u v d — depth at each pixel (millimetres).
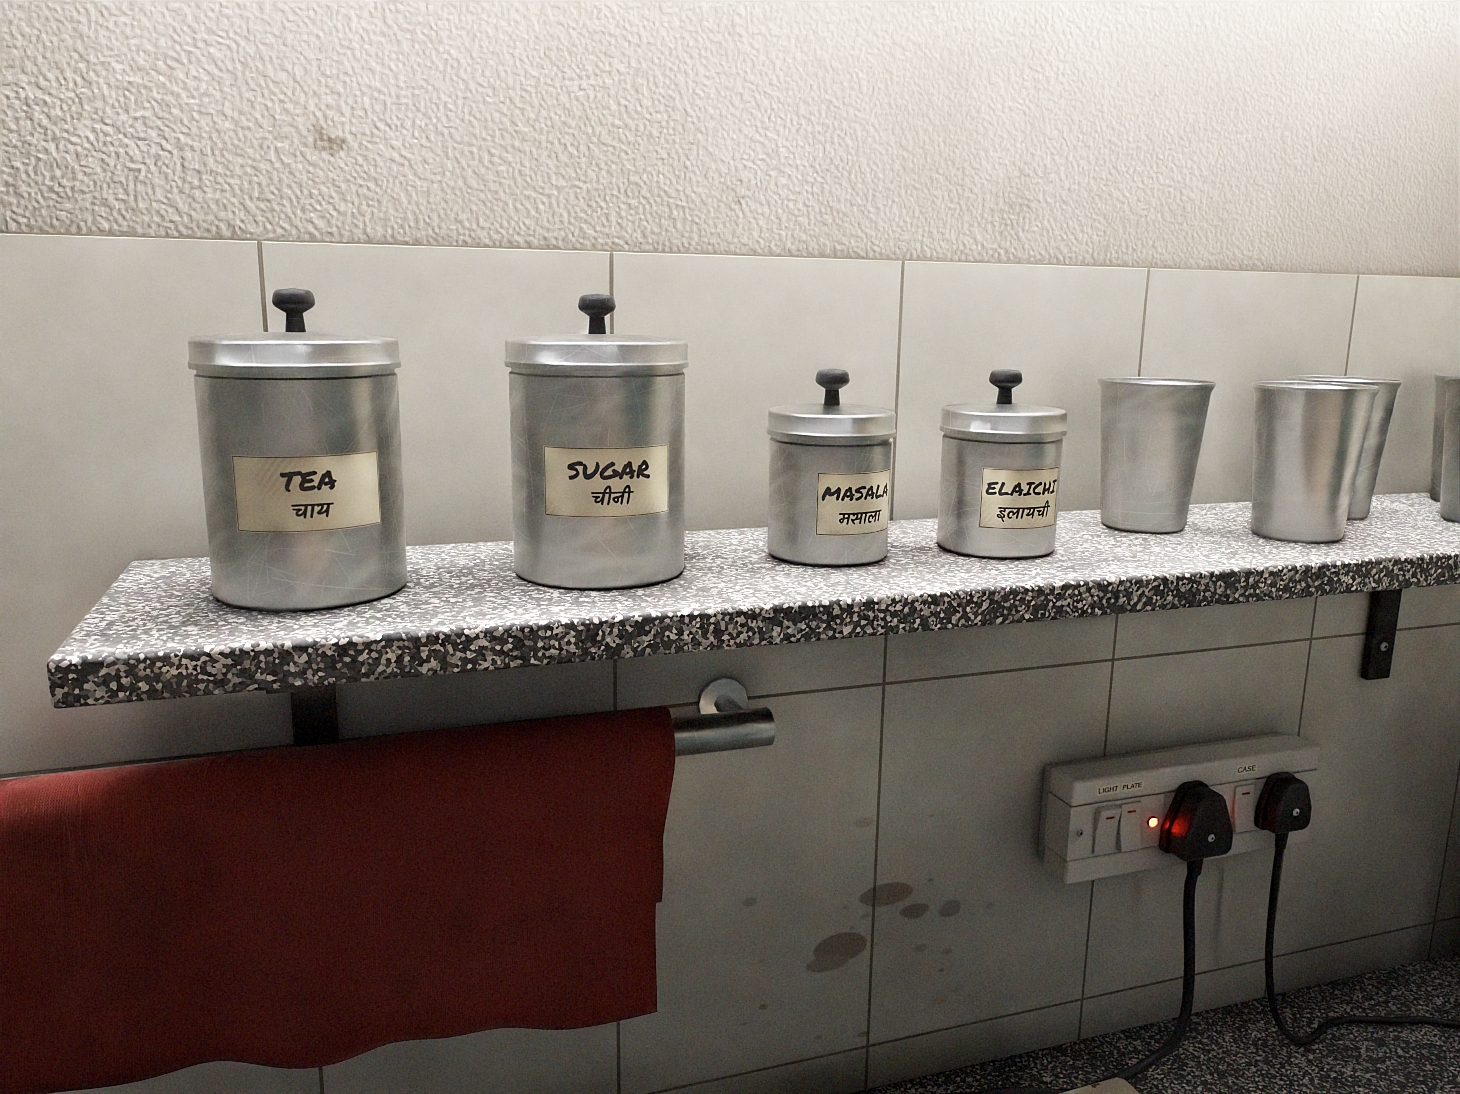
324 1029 634
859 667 791
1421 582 686
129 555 622
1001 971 892
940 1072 894
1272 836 900
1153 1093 873
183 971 612
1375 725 972
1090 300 790
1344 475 700
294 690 499
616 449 553
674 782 762
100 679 453
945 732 826
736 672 760
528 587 572
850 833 817
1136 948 934
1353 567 665
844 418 607
